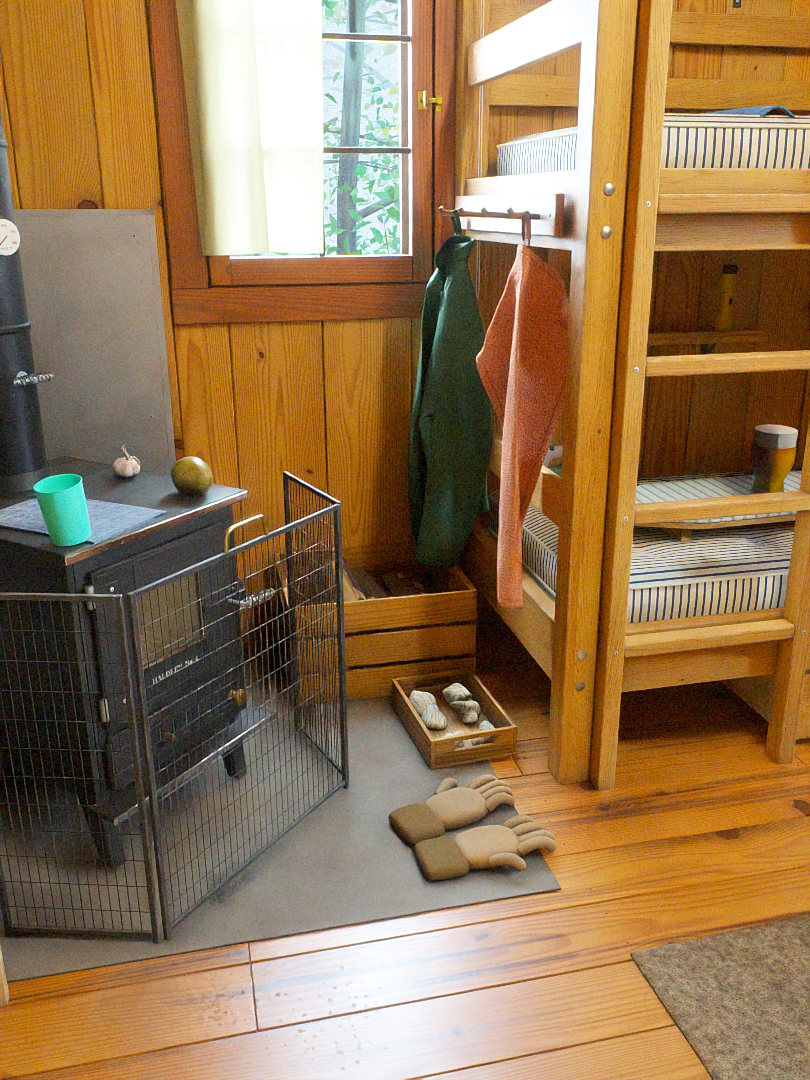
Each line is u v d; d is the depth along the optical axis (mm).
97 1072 1359
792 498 1887
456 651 2391
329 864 1777
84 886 1723
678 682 2025
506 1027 1430
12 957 1561
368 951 1577
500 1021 1441
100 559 1613
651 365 1727
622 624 1885
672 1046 1397
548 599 2114
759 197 1674
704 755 2132
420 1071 1359
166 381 2376
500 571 1934
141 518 1685
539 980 1517
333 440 2563
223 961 1558
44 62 2138
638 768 2084
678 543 2181
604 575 1881
